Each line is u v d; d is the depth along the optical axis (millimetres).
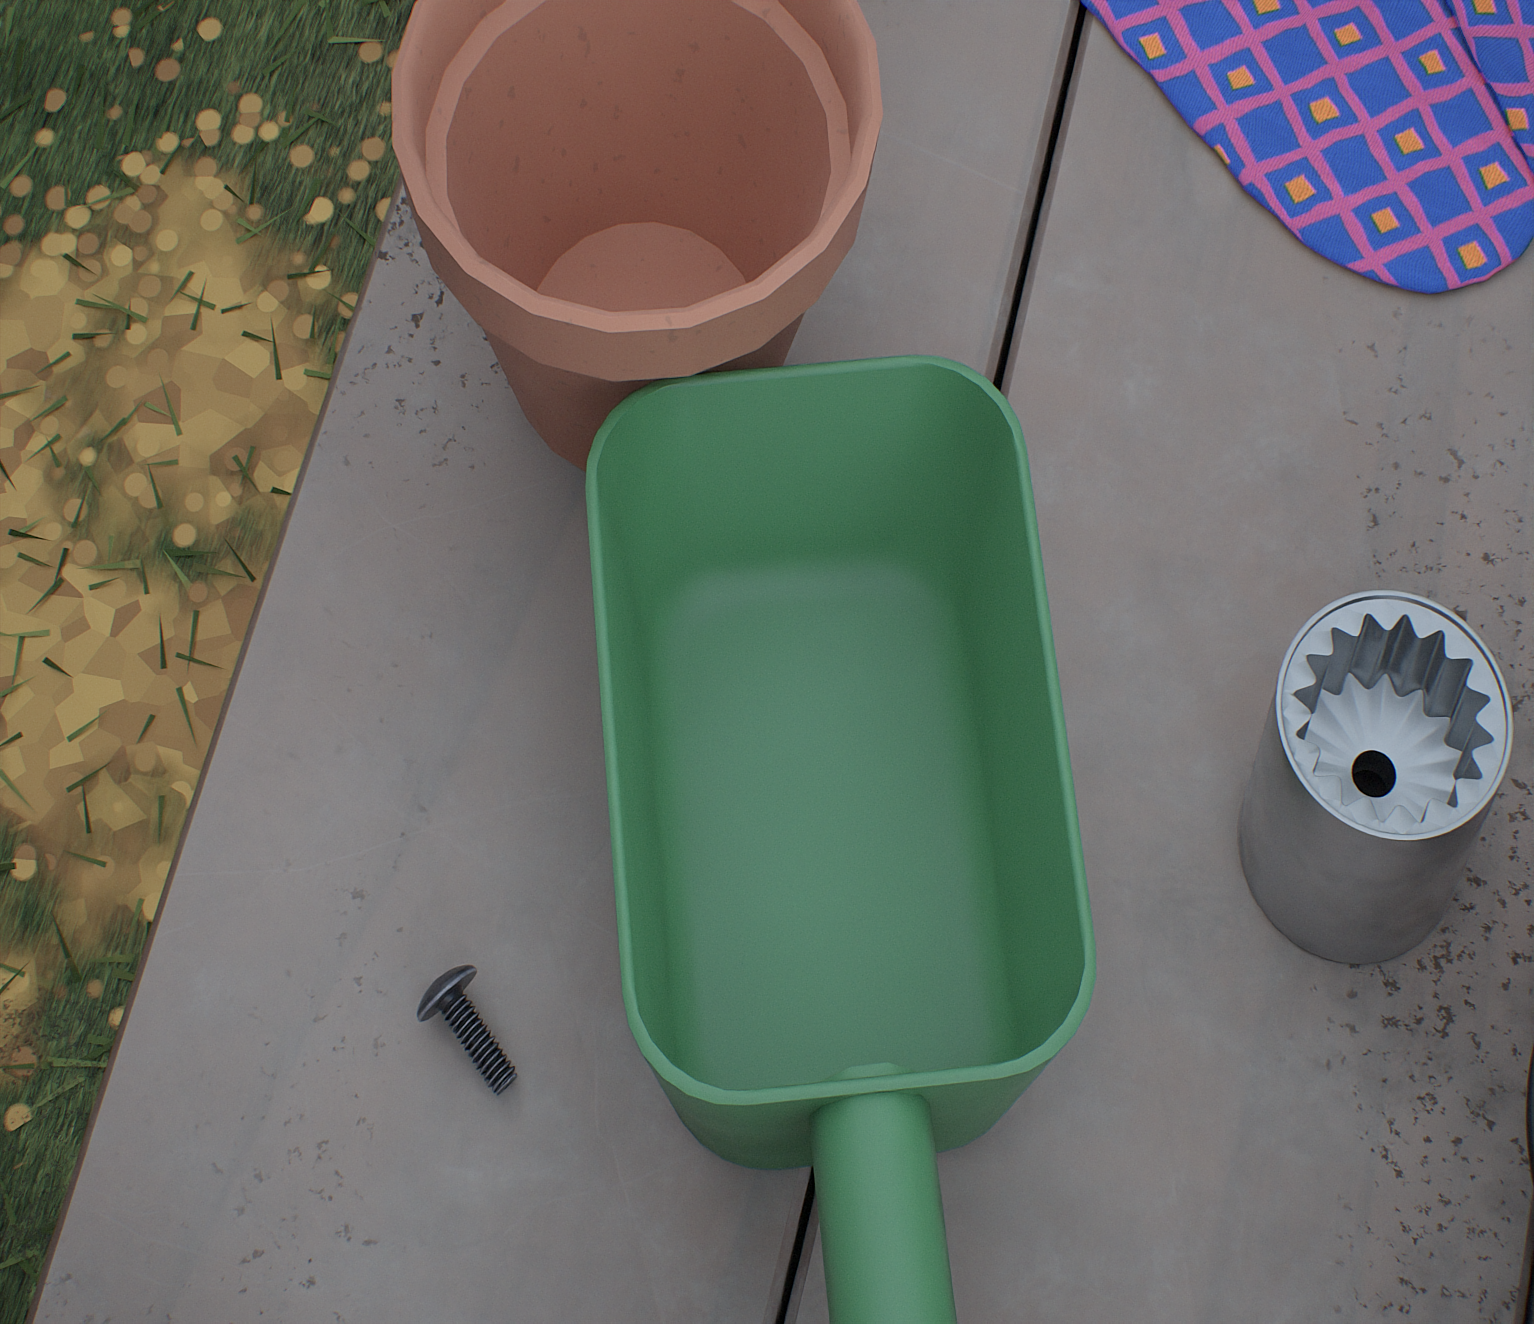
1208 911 627
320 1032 612
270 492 1658
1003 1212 600
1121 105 707
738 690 641
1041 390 676
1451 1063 614
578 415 634
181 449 1667
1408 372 680
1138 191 698
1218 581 658
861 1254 539
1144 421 673
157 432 1671
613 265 679
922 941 620
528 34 640
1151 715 644
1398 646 608
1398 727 613
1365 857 586
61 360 1688
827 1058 609
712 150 666
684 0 643
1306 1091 612
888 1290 534
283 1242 594
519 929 622
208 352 1692
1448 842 584
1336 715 614
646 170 674
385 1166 601
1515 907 628
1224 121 702
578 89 656
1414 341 683
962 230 692
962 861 626
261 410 1678
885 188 696
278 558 655
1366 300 687
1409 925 611
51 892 1562
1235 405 675
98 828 1576
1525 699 648
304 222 1730
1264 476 668
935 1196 549
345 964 618
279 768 635
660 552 637
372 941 620
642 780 610
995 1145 606
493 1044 604
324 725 639
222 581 1635
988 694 626
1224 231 694
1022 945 602
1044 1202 601
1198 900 628
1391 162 699
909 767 635
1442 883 601
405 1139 603
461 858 628
